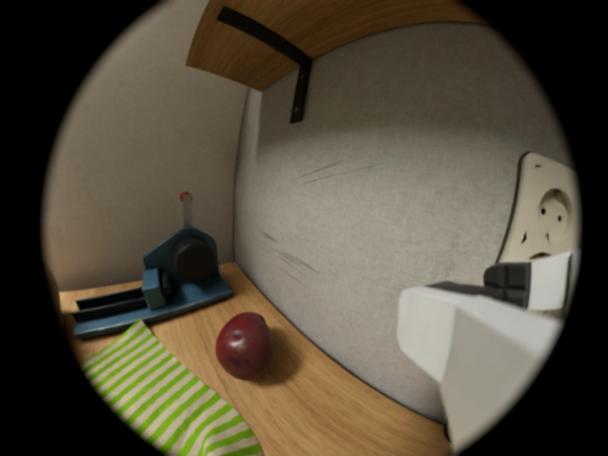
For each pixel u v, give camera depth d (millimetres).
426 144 104
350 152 155
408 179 119
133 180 206
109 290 157
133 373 73
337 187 172
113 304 117
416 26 71
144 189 229
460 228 94
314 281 211
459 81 70
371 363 153
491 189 74
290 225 235
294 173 219
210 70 179
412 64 92
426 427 69
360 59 125
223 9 65
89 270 146
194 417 68
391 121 121
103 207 165
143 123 185
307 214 208
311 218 204
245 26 98
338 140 163
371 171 142
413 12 55
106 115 116
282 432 80
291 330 221
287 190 233
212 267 246
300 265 228
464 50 54
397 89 109
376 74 119
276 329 218
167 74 174
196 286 246
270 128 255
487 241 79
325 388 135
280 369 154
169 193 273
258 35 116
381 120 127
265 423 87
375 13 73
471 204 86
